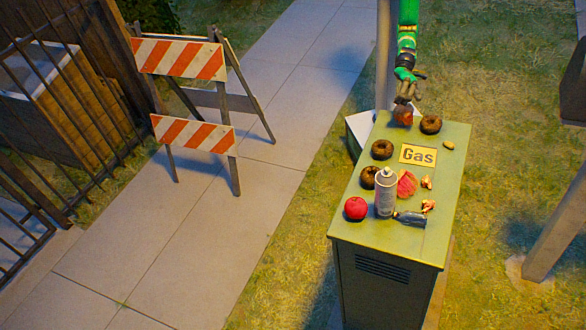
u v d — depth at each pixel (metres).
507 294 1.879
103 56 2.821
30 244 2.467
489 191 2.315
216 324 1.950
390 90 2.205
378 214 1.198
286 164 2.670
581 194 1.397
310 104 3.099
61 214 2.442
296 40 3.845
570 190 1.467
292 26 4.063
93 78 2.725
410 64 1.429
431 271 1.128
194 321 1.975
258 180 2.600
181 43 2.022
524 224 2.131
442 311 1.865
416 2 1.655
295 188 2.509
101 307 2.095
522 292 1.872
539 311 1.804
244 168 2.695
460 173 1.293
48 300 2.166
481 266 1.996
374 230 1.183
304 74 3.407
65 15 2.202
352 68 3.377
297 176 2.579
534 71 3.031
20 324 2.083
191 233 2.366
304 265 2.135
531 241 2.055
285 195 2.479
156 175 2.761
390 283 1.287
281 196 2.478
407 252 1.117
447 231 1.148
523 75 3.028
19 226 2.202
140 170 2.819
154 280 2.171
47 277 2.274
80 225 2.536
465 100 2.908
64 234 2.489
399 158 1.372
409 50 1.471
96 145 2.872
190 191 2.610
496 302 1.860
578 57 1.111
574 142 2.461
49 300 2.165
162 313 2.027
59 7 2.613
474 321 1.813
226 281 2.110
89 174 2.572
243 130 2.982
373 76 3.280
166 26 3.321
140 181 2.739
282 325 1.917
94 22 2.576
